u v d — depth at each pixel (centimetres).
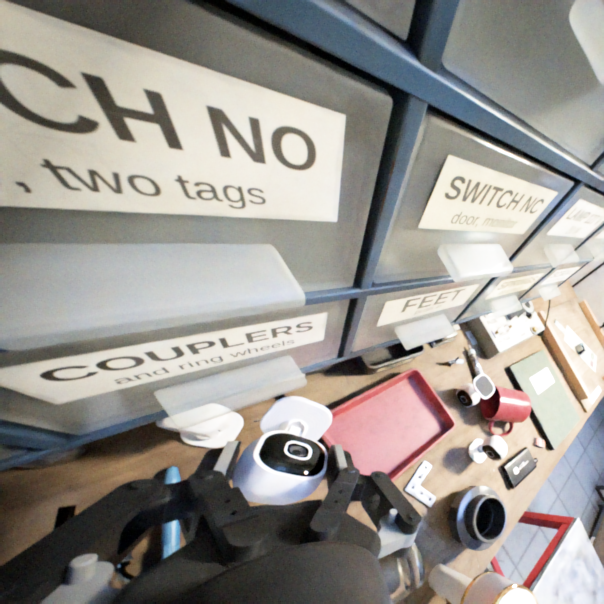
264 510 11.6
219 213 5.9
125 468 25.2
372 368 38.8
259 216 6.5
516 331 65.7
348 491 14.1
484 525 44.9
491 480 52.4
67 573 7.4
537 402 67.5
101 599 7.5
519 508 54.7
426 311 19.0
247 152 5.2
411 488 41.9
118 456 25.2
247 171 5.5
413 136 6.7
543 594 56.6
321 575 7.5
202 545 9.3
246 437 31.4
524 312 65.9
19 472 21.8
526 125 8.7
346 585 7.6
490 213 12.0
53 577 7.1
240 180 5.6
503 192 11.1
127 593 7.4
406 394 46.2
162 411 12.1
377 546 12.2
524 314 70.7
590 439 244.5
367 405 41.3
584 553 69.1
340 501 13.1
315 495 33.8
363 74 6.4
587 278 152.9
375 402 42.3
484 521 45.7
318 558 7.9
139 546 24.3
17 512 21.3
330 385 39.2
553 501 185.5
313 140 5.7
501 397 50.9
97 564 8.2
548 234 18.4
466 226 11.9
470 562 44.2
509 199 11.8
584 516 202.2
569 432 72.4
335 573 7.8
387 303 14.5
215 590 6.6
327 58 6.9
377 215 8.5
